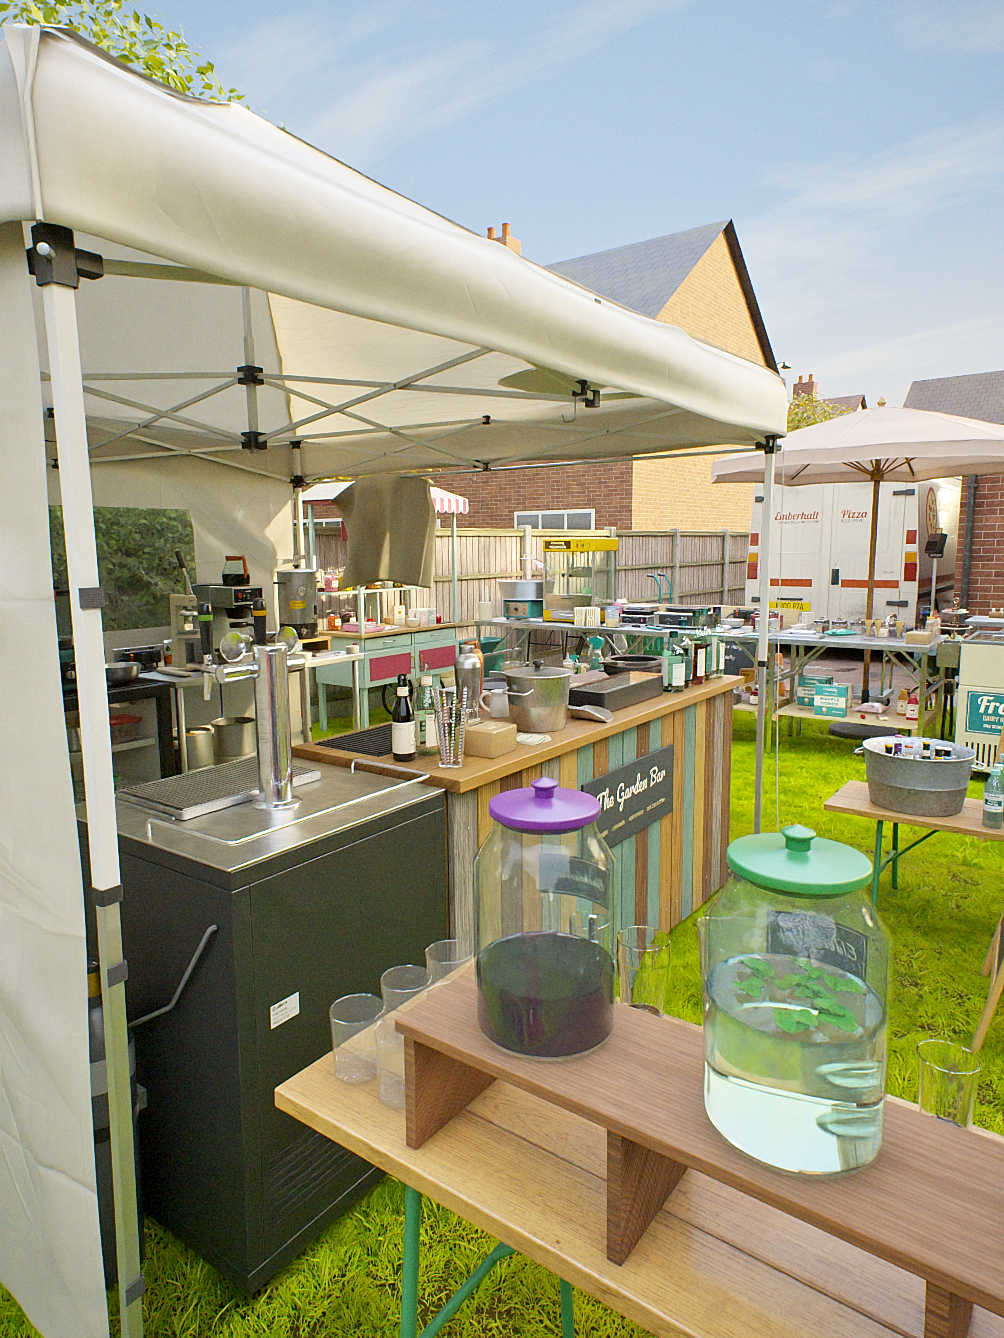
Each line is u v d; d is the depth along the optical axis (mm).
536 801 1009
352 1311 1700
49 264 1176
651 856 3077
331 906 1786
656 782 3037
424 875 2026
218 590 4505
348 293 1546
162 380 4264
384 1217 1927
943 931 3309
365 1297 1740
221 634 4637
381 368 4280
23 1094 1481
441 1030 1045
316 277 1486
